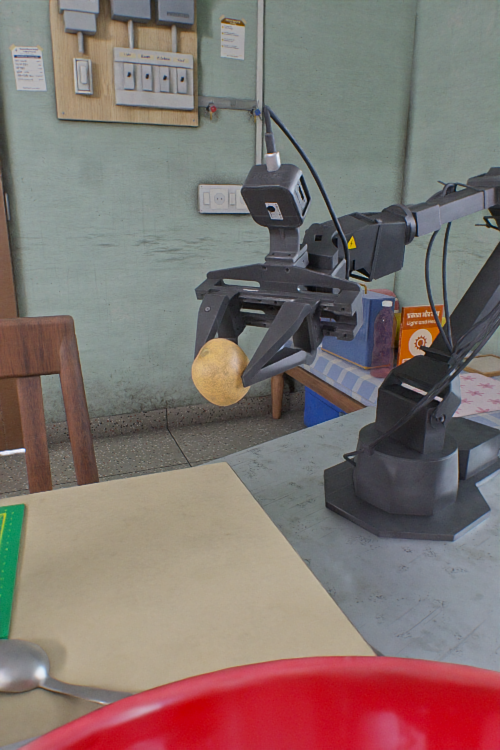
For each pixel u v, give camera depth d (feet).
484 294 2.202
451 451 2.137
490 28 6.868
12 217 6.902
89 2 6.296
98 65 6.708
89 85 6.660
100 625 1.233
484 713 0.504
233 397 1.325
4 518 1.634
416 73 8.254
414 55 8.248
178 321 8.128
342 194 8.527
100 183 7.178
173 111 7.191
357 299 1.417
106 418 8.114
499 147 6.965
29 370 2.497
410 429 2.154
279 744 0.519
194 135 7.444
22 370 2.487
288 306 1.376
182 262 7.895
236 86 7.463
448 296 8.153
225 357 1.293
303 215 1.449
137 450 7.751
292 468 2.566
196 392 8.572
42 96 6.639
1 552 1.473
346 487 2.337
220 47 7.236
